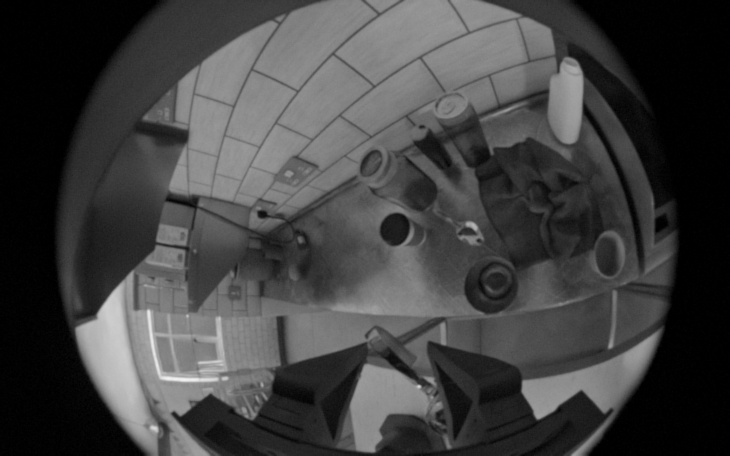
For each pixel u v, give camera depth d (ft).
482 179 1.096
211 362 5.892
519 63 0.572
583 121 0.523
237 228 2.218
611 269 0.391
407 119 1.208
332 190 2.218
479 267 0.865
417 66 0.775
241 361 7.004
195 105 0.733
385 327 4.848
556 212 0.677
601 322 1.293
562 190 0.651
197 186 1.655
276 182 1.909
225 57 0.521
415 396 1.103
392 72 0.831
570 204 0.585
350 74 0.834
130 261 0.548
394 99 1.026
